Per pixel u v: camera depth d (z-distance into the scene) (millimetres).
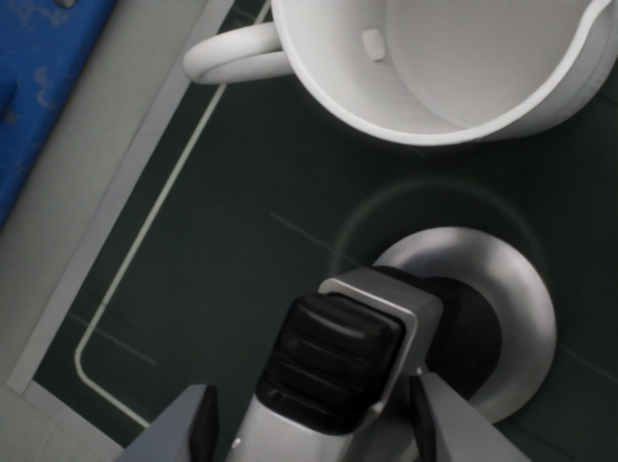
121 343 372
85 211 373
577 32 229
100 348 375
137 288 369
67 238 376
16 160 369
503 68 319
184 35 356
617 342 320
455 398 204
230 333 359
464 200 331
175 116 359
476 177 329
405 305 217
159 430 193
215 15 351
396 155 337
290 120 346
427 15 325
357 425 200
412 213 336
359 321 197
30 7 362
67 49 359
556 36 314
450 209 333
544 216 324
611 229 318
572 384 325
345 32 291
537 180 324
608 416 323
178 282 364
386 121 261
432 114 320
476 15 321
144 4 360
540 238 325
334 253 346
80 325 377
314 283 348
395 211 338
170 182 362
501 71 320
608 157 316
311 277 349
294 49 250
